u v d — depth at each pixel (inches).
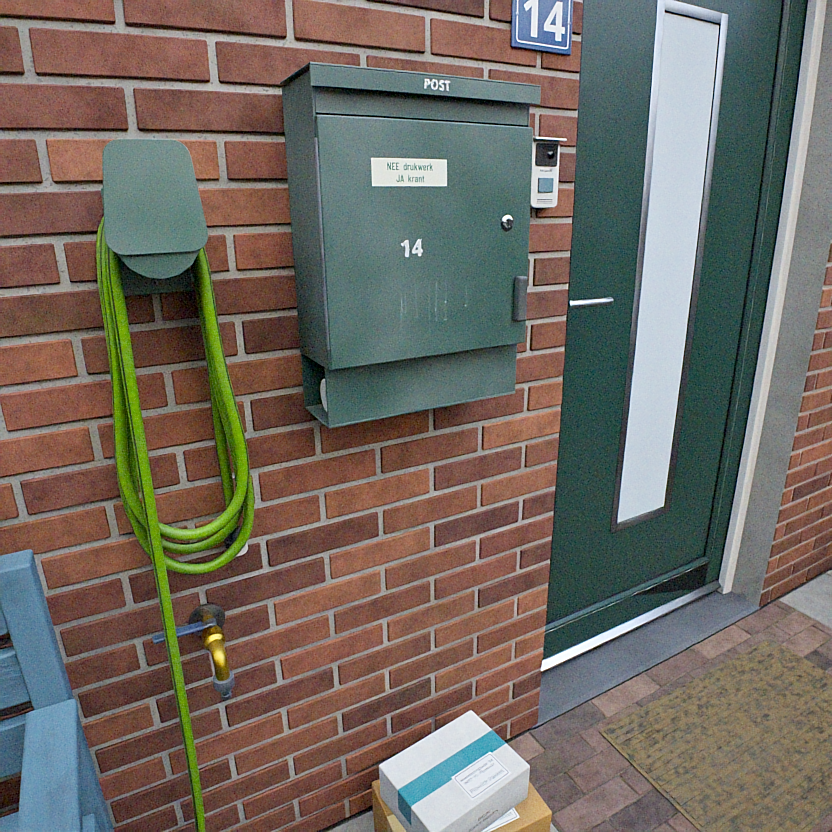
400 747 51.31
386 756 50.80
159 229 26.77
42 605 29.96
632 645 70.72
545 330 45.92
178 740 40.55
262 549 39.80
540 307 45.08
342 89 29.04
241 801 44.93
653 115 52.85
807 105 60.32
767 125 60.63
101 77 28.33
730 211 61.42
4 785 35.47
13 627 29.34
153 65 29.07
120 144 25.09
